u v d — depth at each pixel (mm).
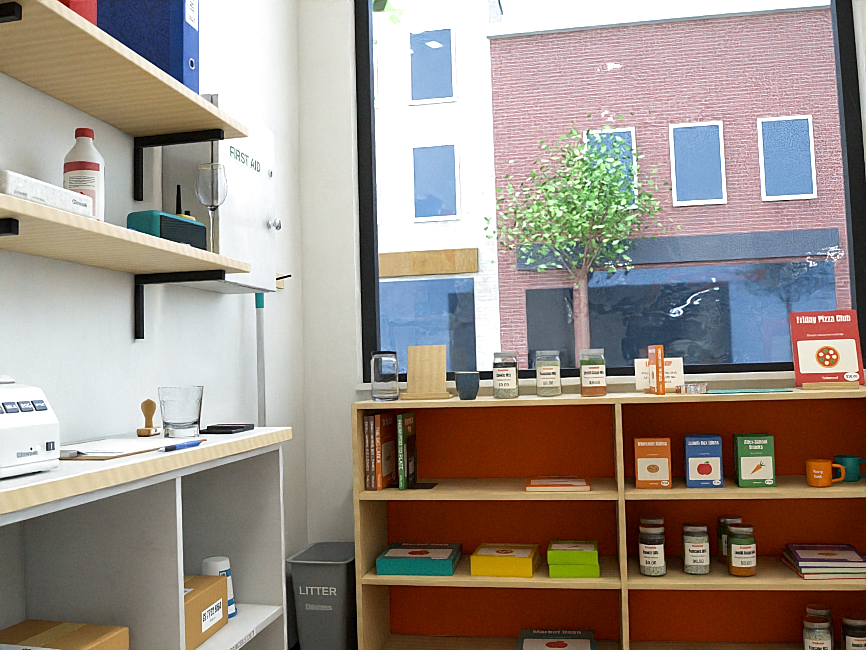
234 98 2415
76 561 1401
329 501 2875
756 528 2590
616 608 2661
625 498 2348
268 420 2580
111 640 1250
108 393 1724
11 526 1397
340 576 2541
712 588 2291
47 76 1453
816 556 2347
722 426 2625
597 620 2671
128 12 1619
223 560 1738
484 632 2739
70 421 1591
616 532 2673
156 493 1377
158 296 1945
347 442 2873
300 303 2910
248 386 2440
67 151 1612
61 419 1564
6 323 1422
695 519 2627
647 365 2585
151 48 1606
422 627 2780
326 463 2884
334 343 2898
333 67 2947
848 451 2548
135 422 1823
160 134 1845
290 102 2883
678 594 2626
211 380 2202
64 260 1580
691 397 2325
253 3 2578
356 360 2880
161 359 1947
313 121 2952
